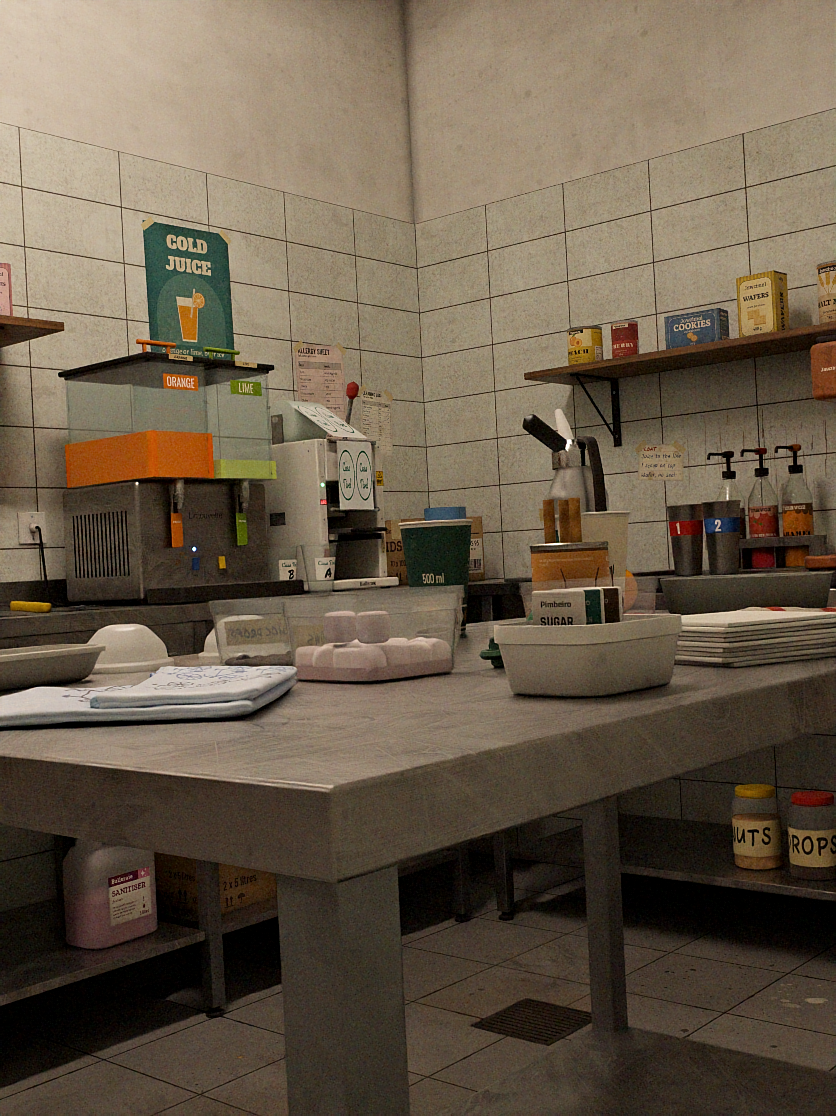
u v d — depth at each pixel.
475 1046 2.578
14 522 3.174
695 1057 1.802
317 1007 0.560
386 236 4.244
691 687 0.824
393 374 4.245
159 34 3.568
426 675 1.008
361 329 4.137
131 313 3.462
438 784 0.571
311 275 3.977
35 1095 2.440
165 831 0.593
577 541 1.402
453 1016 2.754
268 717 0.777
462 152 4.211
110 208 3.423
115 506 3.013
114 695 0.780
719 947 3.134
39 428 3.237
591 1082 1.736
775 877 3.026
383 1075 0.567
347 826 0.527
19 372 3.200
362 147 4.173
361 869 0.533
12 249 3.198
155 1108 2.354
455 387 4.263
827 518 3.445
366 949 0.562
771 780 3.576
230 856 0.564
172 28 3.603
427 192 4.313
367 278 4.168
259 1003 2.899
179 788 0.586
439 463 4.319
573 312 3.951
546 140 3.994
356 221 4.139
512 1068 2.457
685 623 0.985
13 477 3.177
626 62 3.799
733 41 3.574
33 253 3.242
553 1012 2.743
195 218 3.640
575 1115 1.636
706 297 3.656
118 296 3.432
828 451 3.437
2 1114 2.360
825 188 3.417
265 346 3.823
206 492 3.116
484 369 4.182
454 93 4.224
